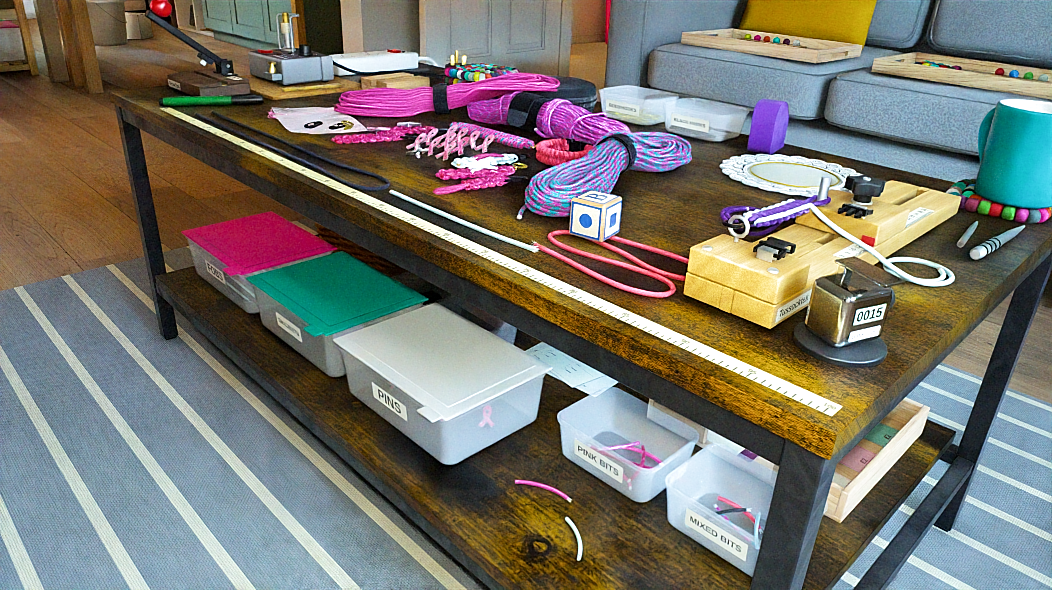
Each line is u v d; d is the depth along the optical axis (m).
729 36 2.175
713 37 1.955
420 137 0.898
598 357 0.522
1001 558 0.922
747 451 0.875
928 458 0.884
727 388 0.440
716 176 0.841
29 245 1.716
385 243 0.686
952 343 0.563
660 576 0.702
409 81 1.205
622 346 0.493
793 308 0.513
